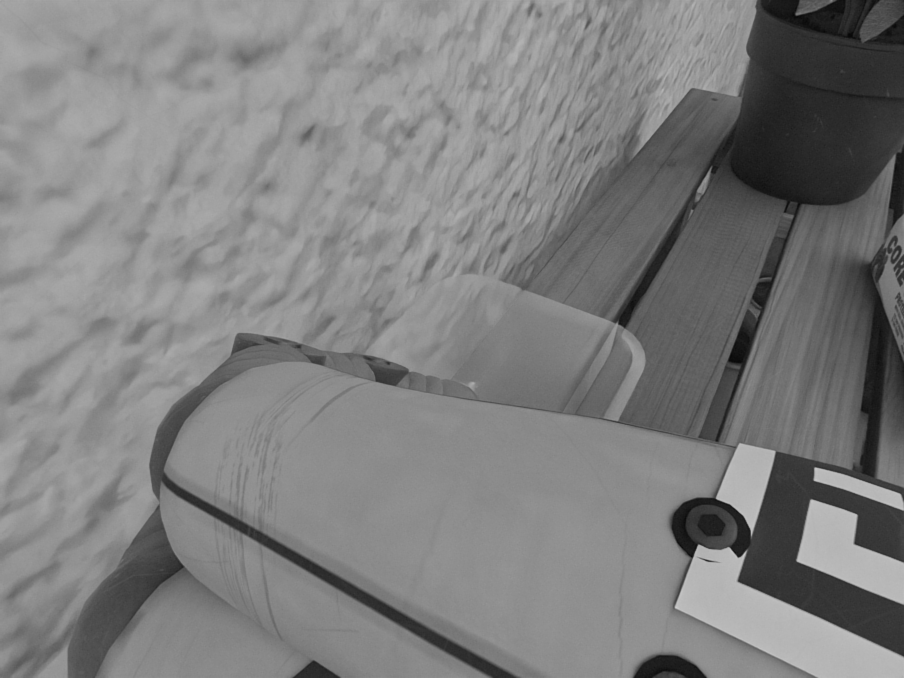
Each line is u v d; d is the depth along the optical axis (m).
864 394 1.325
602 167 0.529
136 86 0.139
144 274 0.160
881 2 0.318
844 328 0.311
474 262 0.355
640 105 0.566
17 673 0.172
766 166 0.398
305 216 0.208
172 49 0.143
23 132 0.122
